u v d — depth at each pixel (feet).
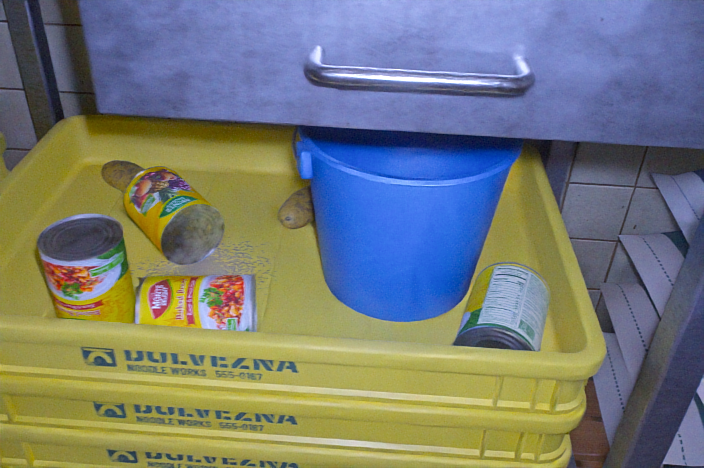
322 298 2.408
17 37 2.929
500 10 1.260
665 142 1.389
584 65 1.309
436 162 2.562
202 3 1.287
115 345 1.951
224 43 1.329
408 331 2.285
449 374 1.979
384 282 2.187
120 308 2.173
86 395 2.075
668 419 1.859
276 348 1.918
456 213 2.016
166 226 2.382
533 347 1.961
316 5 1.276
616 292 3.397
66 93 3.279
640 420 1.882
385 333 2.273
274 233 2.724
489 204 2.094
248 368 2.014
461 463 2.152
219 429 2.175
